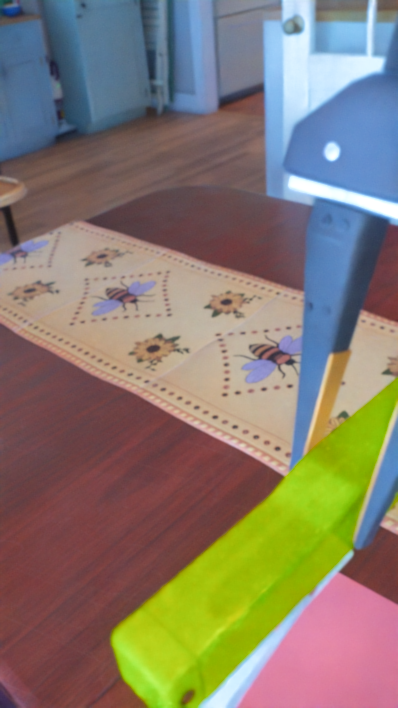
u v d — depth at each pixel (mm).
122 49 4723
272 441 713
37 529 637
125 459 711
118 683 500
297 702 475
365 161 210
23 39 4148
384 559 575
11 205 3667
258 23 5153
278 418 746
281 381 804
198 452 711
